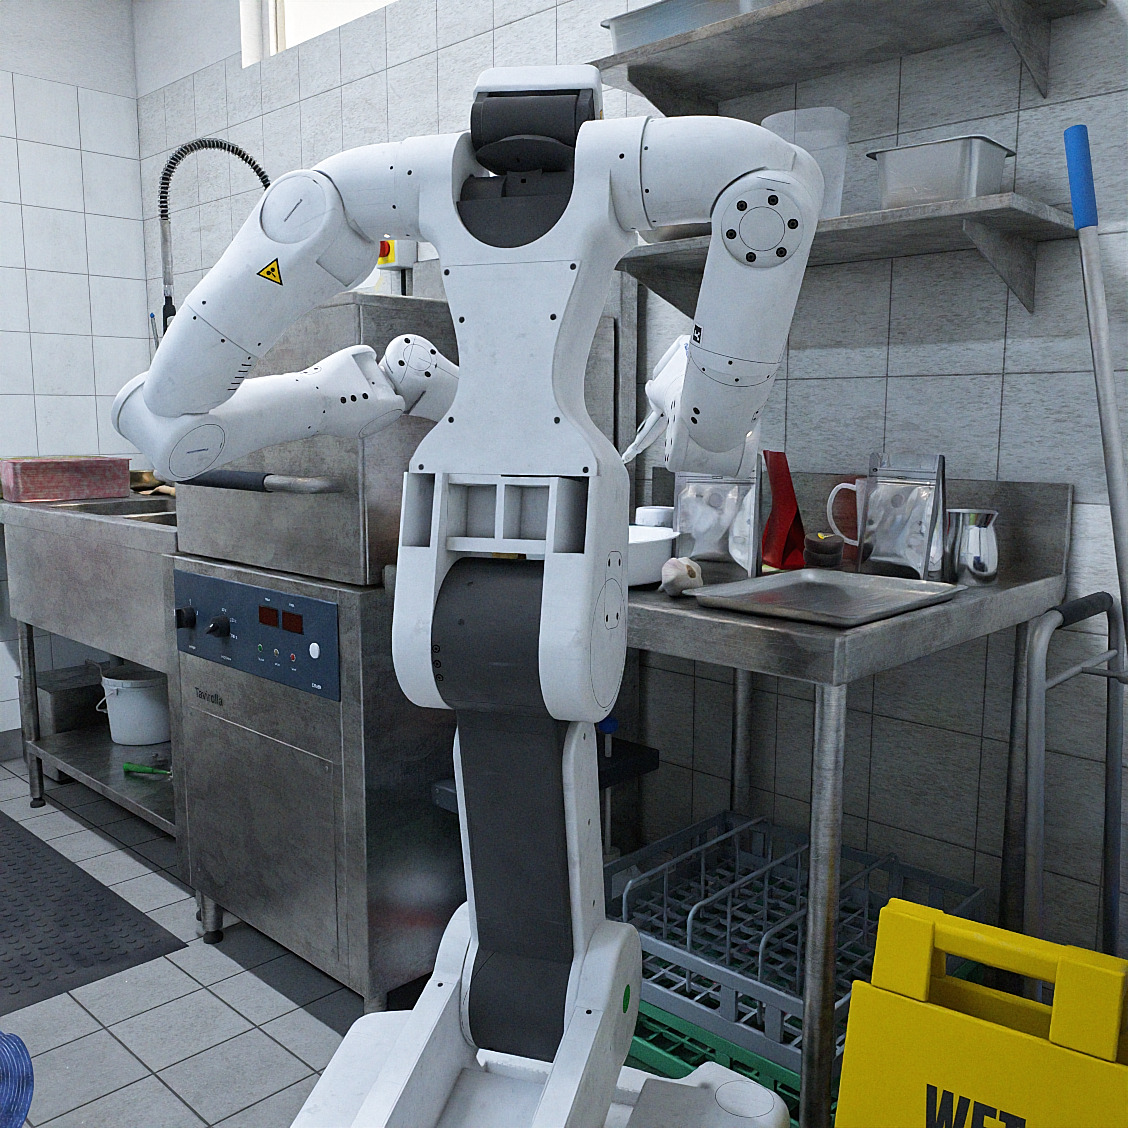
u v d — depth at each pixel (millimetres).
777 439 2009
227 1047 1932
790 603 1447
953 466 1777
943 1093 1102
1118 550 1359
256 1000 2088
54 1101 1780
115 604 2500
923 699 1856
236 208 3260
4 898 2520
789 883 1900
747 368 1038
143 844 2847
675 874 1912
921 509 1555
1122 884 1657
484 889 1130
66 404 3568
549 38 2305
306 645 1844
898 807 1911
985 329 1718
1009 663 1745
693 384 1080
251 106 3145
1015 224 1503
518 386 1009
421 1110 1069
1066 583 1664
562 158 1024
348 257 1108
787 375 1980
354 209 1074
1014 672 1676
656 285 1946
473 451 1024
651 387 1430
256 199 3177
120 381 3690
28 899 2515
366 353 1372
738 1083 1217
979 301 1720
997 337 1706
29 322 3460
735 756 2064
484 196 1038
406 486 1032
